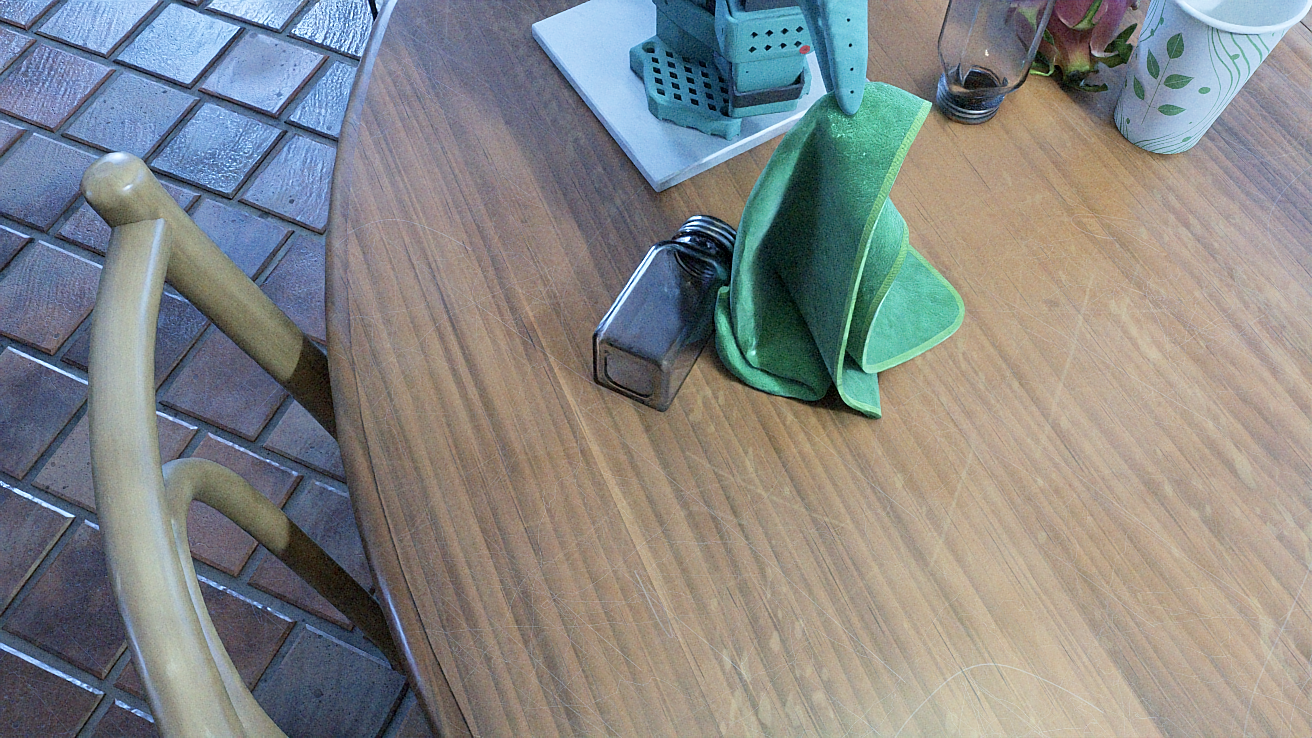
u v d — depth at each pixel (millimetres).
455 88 705
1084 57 684
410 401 586
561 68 706
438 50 722
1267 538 546
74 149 1687
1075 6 667
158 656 411
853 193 482
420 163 672
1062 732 498
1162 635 521
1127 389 590
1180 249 639
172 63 1781
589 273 629
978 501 556
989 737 497
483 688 508
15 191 1644
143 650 413
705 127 665
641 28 717
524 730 498
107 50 1796
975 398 587
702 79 671
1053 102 699
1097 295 622
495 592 532
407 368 597
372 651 1290
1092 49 680
